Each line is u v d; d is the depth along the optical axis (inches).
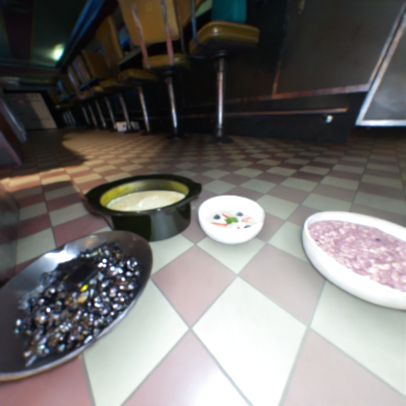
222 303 8.11
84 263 8.42
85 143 64.16
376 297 6.50
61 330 5.98
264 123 55.72
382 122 37.10
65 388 5.75
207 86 65.51
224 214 13.50
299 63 43.00
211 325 7.28
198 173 26.10
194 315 7.67
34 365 5.19
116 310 6.67
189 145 50.28
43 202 18.99
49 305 6.73
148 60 48.35
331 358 6.16
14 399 5.57
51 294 7.21
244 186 20.80
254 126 58.63
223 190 19.97
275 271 9.60
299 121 48.34
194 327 7.24
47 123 176.72
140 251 9.75
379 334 6.76
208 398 5.42
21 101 160.95
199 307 7.98
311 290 8.51
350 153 33.64
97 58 81.55
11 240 12.09
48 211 17.05
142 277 8.59
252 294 8.45
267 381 5.71
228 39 34.97
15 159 34.67
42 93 168.70
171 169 28.62
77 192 21.21
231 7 33.65
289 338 6.76
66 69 342.76
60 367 6.24
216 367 6.07
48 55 285.47
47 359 5.56
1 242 10.68
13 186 24.15
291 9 39.92
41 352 5.54
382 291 6.18
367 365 5.96
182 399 5.42
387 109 35.85
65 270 8.12
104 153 44.20
